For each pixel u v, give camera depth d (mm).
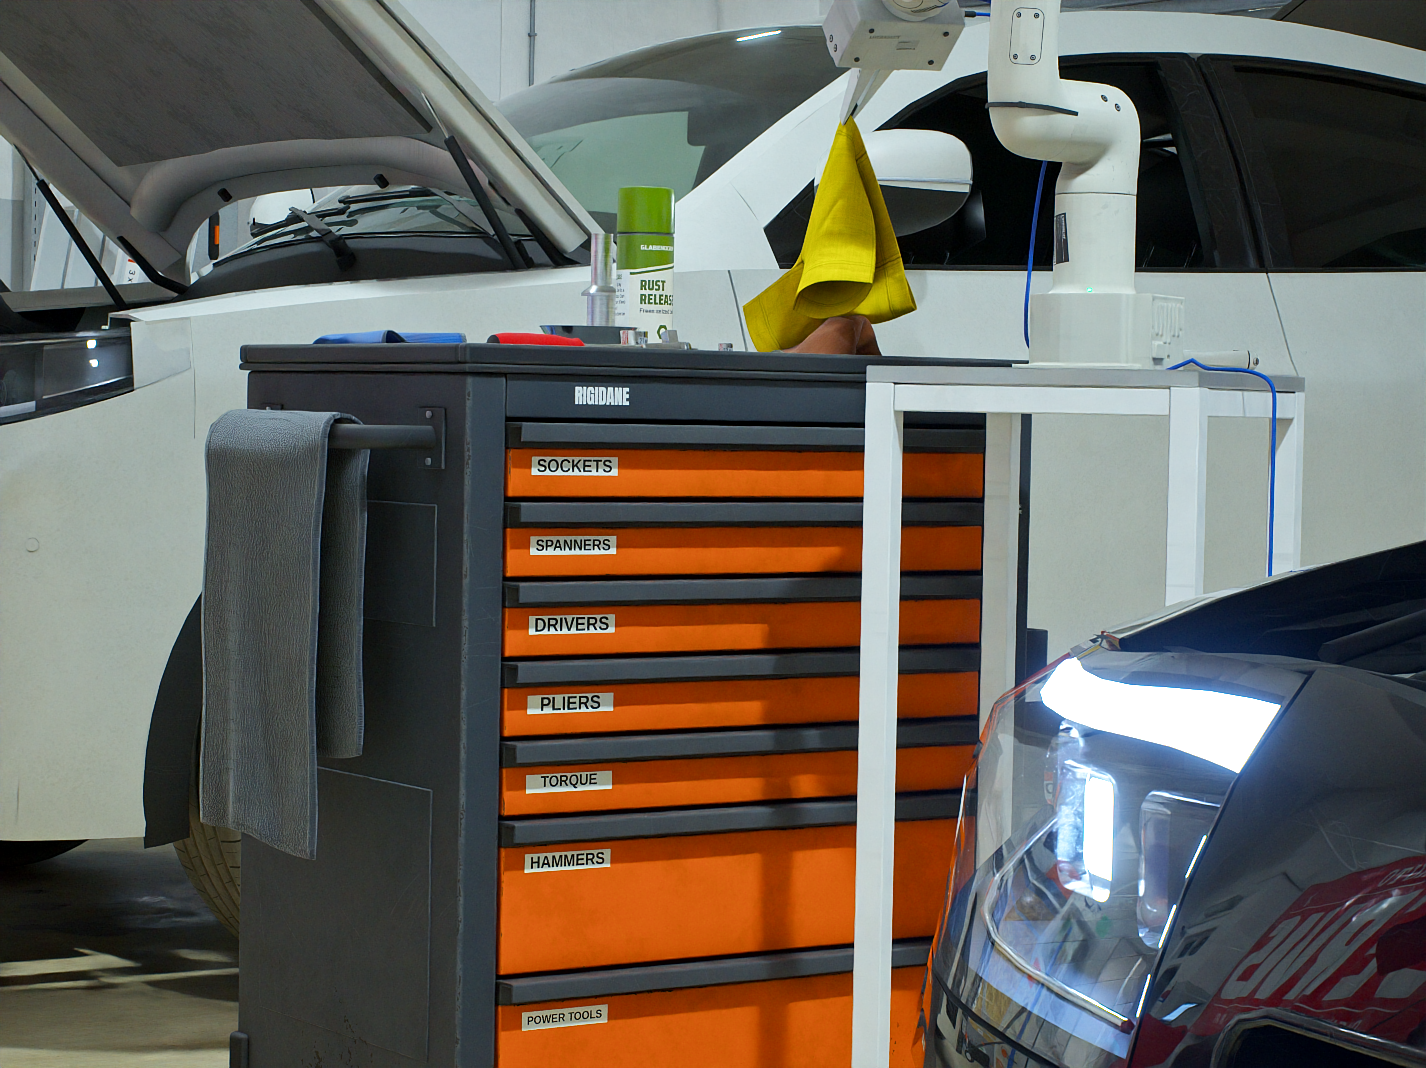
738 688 3492
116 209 6544
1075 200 3354
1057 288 3372
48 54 6145
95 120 6275
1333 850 1244
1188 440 3168
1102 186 3346
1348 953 1210
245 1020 3692
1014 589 3613
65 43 6078
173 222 6504
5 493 4755
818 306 3734
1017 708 3706
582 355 3362
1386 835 1220
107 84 6123
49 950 5540
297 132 5803
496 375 3315
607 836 3381
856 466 3565
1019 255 7993
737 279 5410
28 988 5183
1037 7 3266
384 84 5401
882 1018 3326
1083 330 3330
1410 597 1826
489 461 3314
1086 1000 1425
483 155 5280
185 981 5273
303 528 3364
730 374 3464
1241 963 1268
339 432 3330
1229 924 1285
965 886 1732
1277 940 1252
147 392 4802
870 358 3565
